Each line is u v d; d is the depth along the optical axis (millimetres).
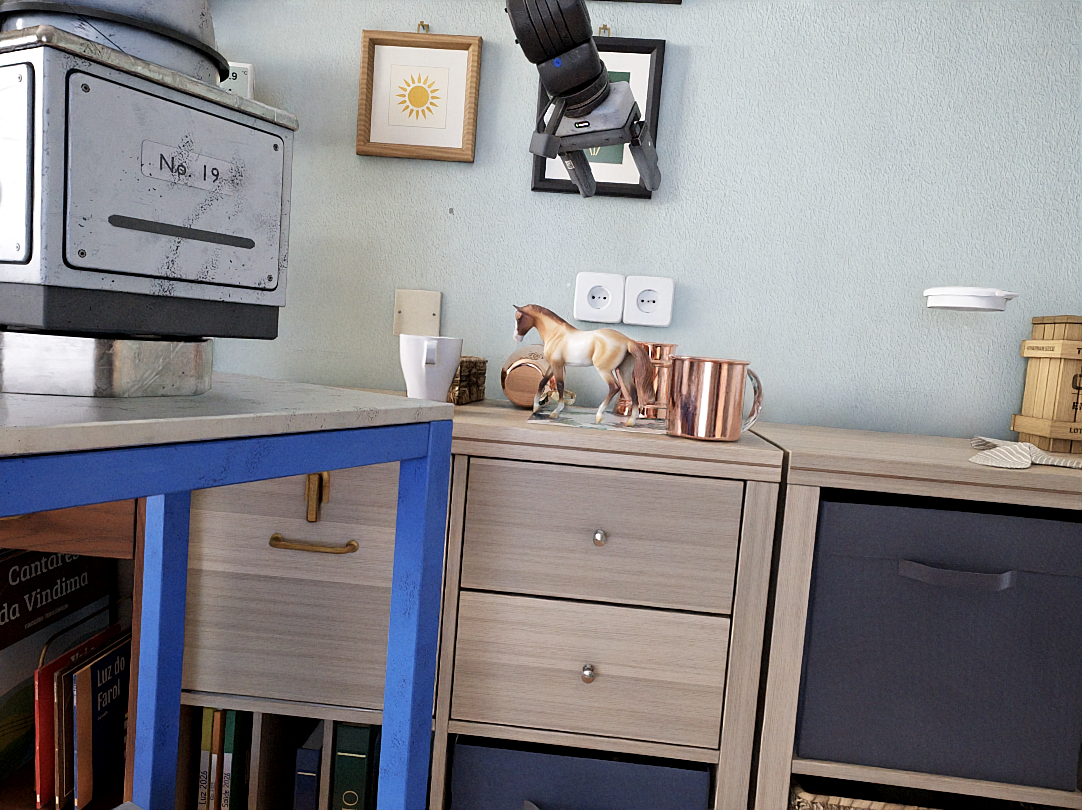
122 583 1447
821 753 997
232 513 1022
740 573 979
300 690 1034
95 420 489
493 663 1013
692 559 984
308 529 1017
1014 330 1332
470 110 1353
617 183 1351
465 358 1226
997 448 1048
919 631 980
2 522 1067
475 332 1398
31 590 1221
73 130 529
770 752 994
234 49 1390
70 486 474
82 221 540
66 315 545
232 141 631
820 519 974
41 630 1246
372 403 721
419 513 767
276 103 1392
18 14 583
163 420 518
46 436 457
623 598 994
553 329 1111
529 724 1016
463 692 1019
